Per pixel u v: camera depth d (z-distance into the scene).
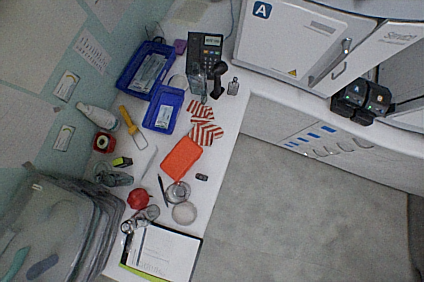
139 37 0.704
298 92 0.727
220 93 0.712
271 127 1.107
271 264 1.367
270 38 0.497
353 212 1.450
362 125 0.693
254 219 1.452
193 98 0.716
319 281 1.327
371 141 0.702
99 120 0.558
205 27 0.794
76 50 0.435
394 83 0.637
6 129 0.347
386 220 1.433
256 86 0.729
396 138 0.690
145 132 0.687
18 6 0.318
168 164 0.618
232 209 1.469
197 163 0.665
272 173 1.530
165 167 0.616
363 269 1.348
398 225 1.426
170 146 0.677
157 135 0.685
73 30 0.406
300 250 1.388
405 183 1.150
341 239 1.400
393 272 1.350
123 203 0.611
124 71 0.666
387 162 0.894
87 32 0.446
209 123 0.695
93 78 0.544
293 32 0.439
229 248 1.401
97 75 0.558
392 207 1.458
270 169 1.537
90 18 0.439
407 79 0.598
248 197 1.490
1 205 0.392
